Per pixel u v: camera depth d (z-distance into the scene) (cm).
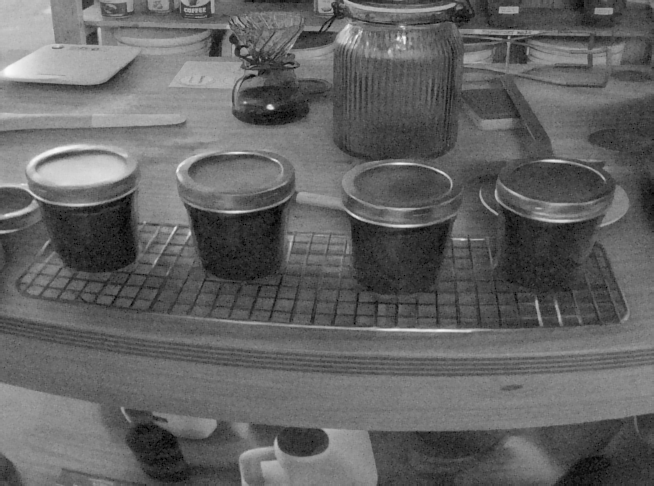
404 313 44.9
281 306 45.9
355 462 62.2
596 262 47.6
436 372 40.6
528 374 40.2
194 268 48.4
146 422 71.8
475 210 59.4
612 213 55.7
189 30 240.2
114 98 87.2
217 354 41.7
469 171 67.2
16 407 110.4
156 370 46.9
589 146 72.1
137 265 48.2
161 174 66.6
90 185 43.3
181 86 91.8
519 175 45.2
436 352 40.4
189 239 52.3
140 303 45.6
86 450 81.5
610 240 53.2
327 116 81.9
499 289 47.3
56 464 75.5
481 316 44.1
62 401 94.6
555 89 90.1
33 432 84.1
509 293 44.9
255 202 43.1
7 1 484.9
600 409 45.0
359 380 45.2
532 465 78.0
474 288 45.3
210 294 45.3
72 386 48.9
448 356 40.1
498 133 76.3
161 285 45.7
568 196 42.0
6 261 49.8
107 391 48.6
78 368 47.9
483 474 59.0
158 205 60.4
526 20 224.9
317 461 61.4
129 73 97.3
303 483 58.4
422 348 40.9
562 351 39.4
